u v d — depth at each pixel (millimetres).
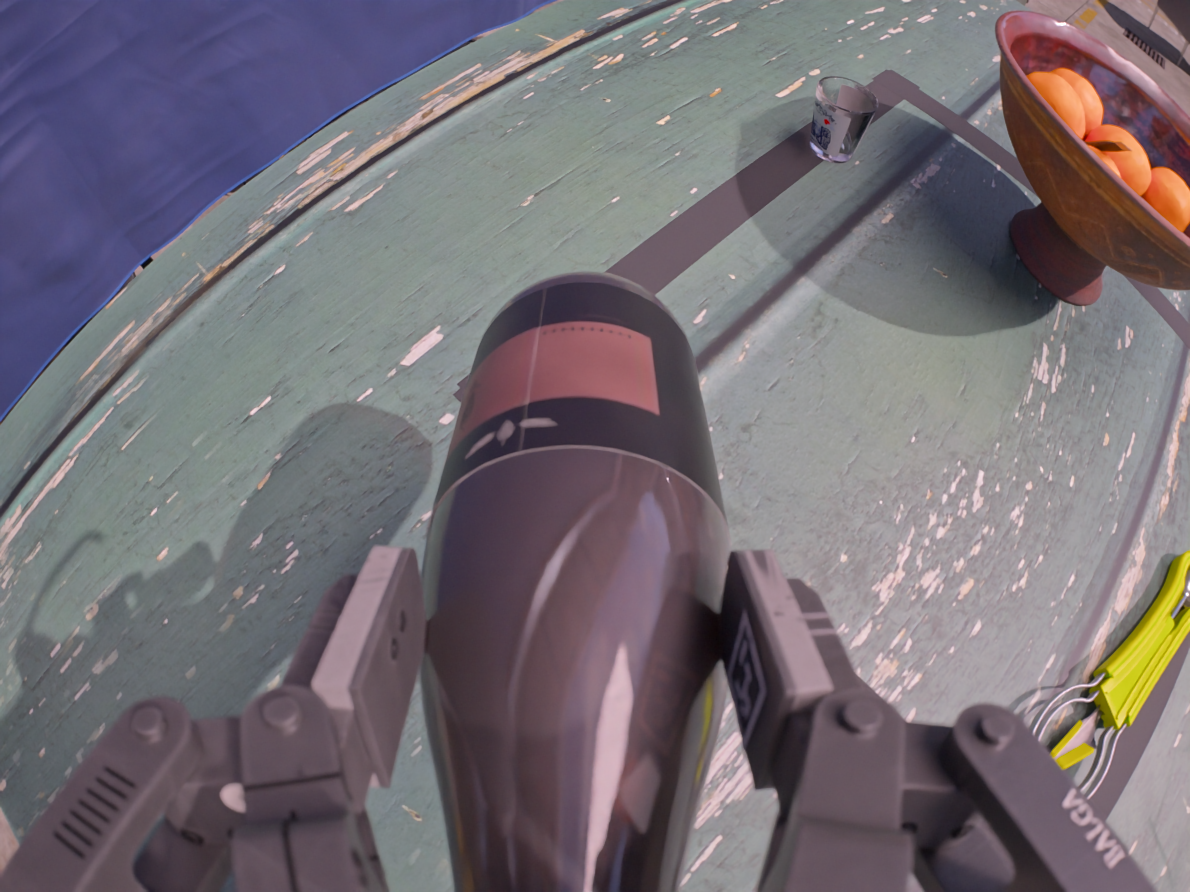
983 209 434
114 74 299
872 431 360
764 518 342
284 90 429
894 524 337
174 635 320
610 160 450
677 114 472
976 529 333
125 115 331
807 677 79
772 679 83
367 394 378
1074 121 294
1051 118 255
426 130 474
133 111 335
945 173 449
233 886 260
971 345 382
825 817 57
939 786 64
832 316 391
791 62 507
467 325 395
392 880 269
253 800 56
